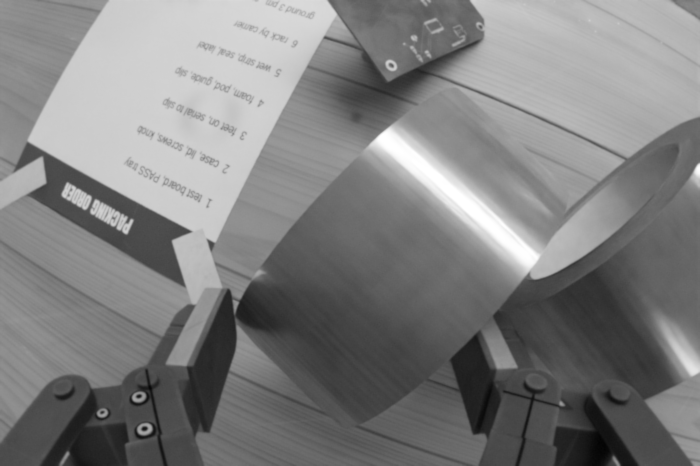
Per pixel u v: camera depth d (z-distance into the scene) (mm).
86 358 209
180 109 224
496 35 226
